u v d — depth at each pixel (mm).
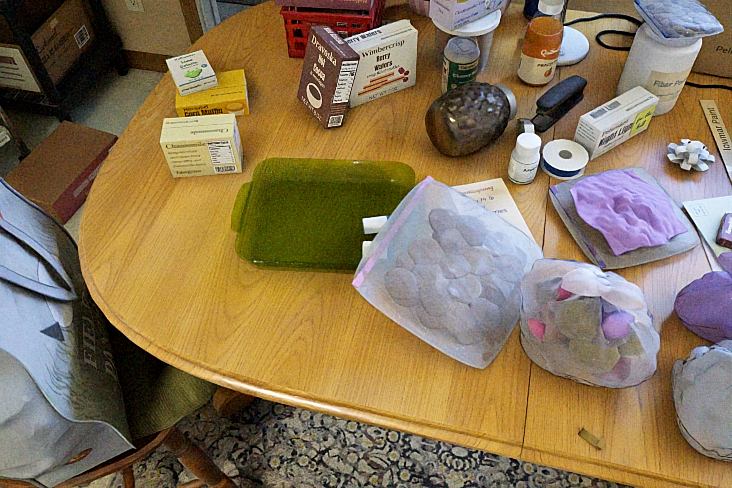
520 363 887
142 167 1155
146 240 1046
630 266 985
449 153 1109
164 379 1170
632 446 809
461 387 867
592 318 795
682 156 1108
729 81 1259
